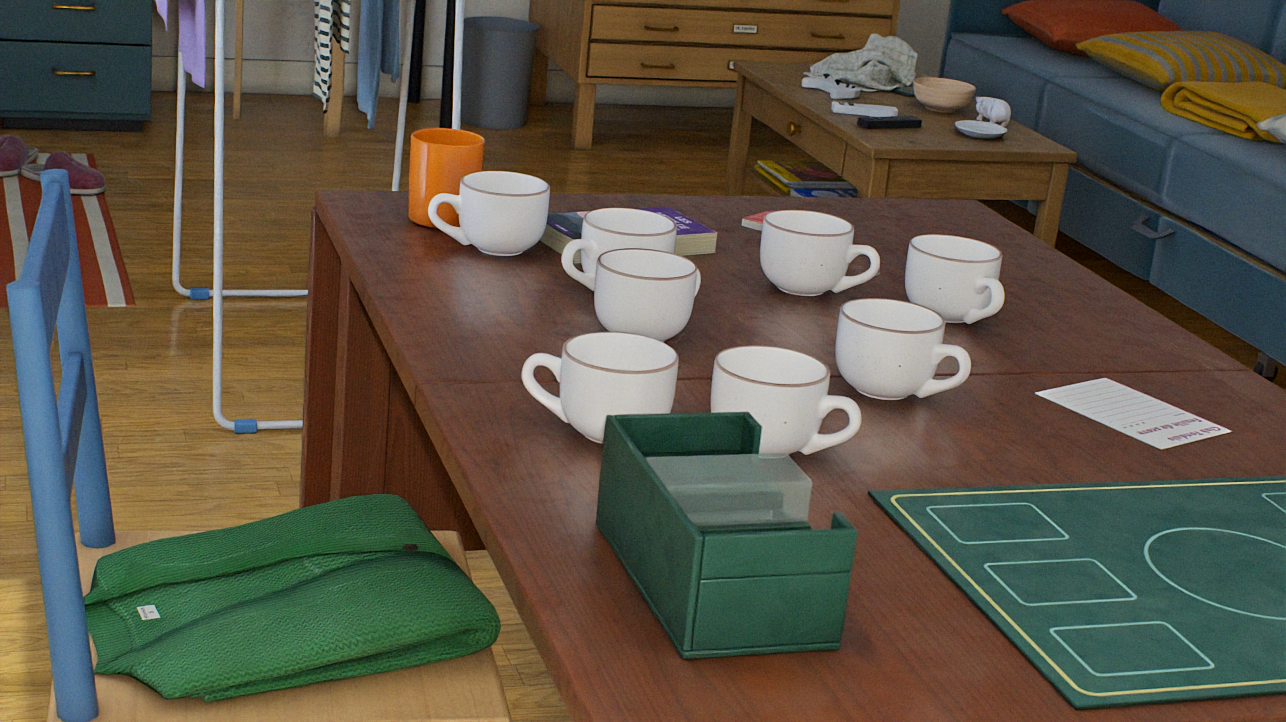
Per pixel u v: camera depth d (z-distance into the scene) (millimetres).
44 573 1595
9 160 4794
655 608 1307
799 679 1245
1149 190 4628
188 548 1890
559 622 1287
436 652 1791
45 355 1535
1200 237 4442
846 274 2117
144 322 3922
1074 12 5359
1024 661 1298
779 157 5822
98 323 3891
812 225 2074
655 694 1209
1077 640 1329
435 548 1914
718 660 1258
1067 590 1403
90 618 1807
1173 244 4538
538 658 2763
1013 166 4297
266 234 4574
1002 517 1517
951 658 1292
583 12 5521
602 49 5560
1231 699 1276
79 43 5200
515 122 5829
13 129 5263
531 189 2097
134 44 5256
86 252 4300
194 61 3462
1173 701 1263
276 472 3286
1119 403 1801
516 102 5803
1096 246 4866
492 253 2059
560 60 5761
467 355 1757
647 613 1311
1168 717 1245
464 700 1739
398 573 1840
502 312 1881
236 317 4004
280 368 3751
